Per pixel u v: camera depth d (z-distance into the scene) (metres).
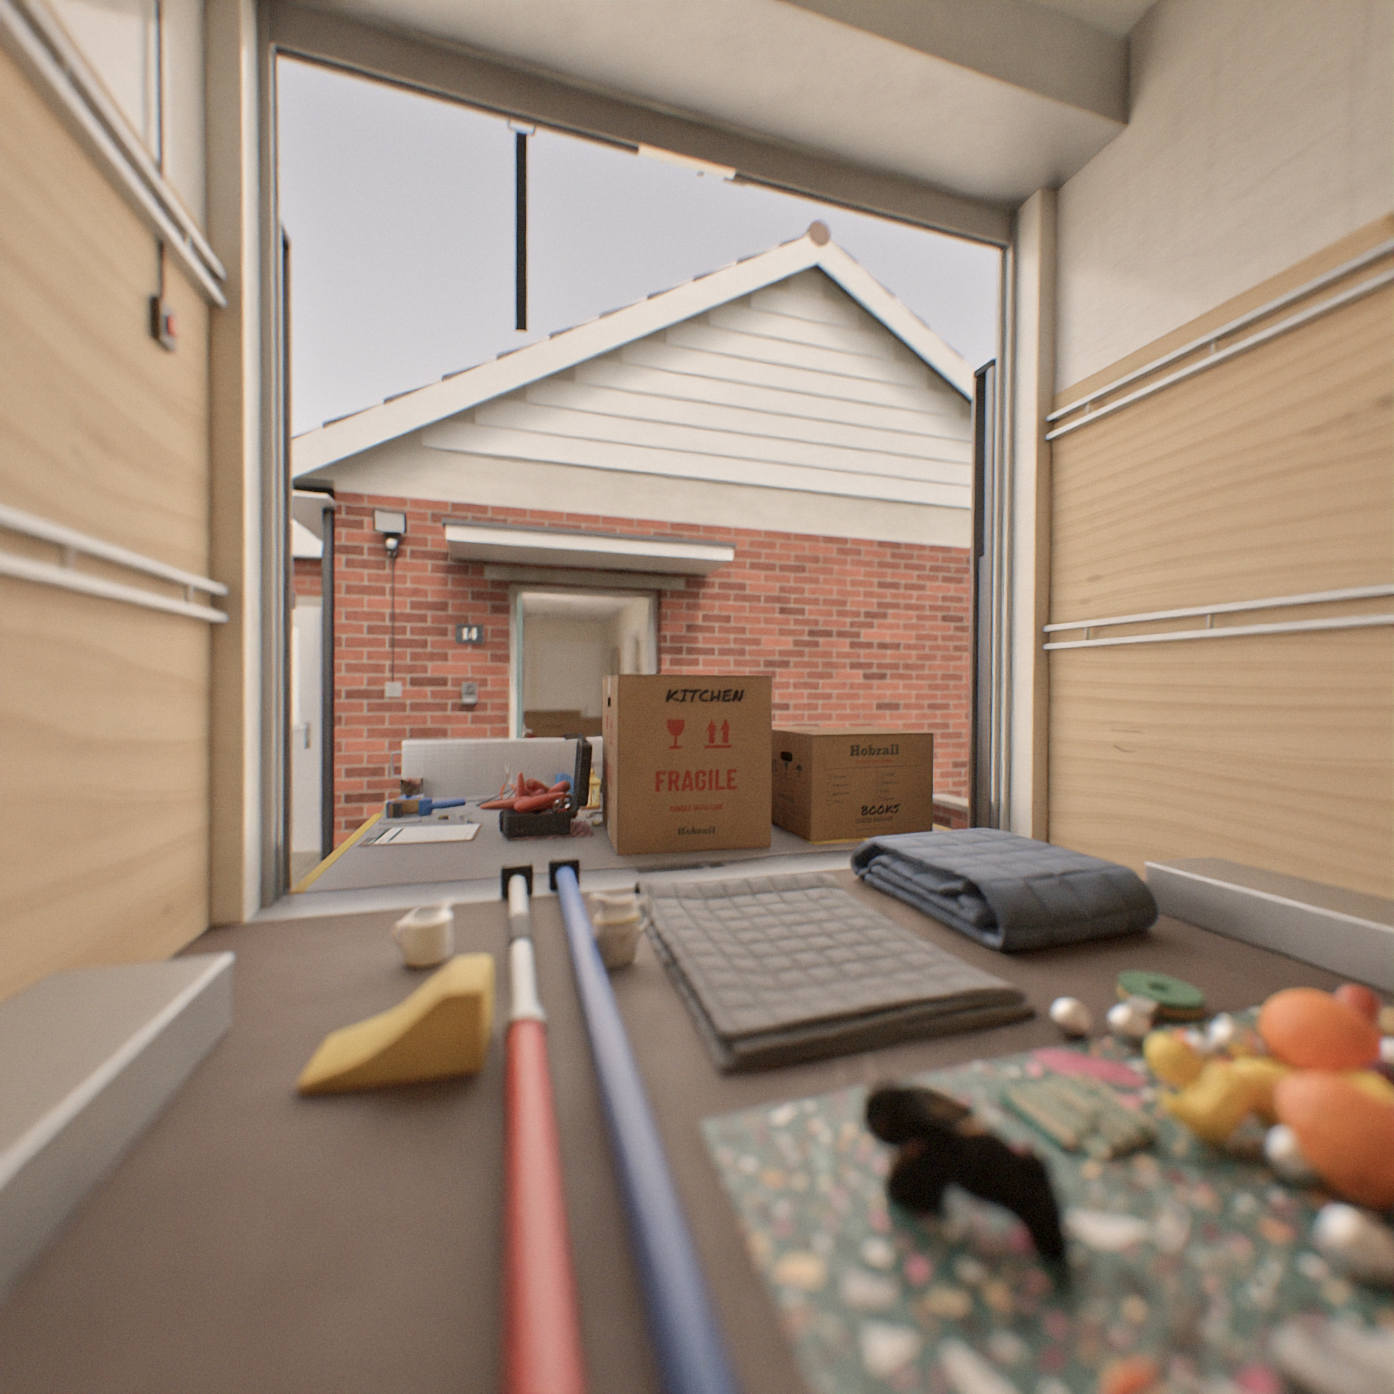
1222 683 1.350
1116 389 1.573
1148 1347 0.433
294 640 5.017
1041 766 1.778
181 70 1.096
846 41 1.367
